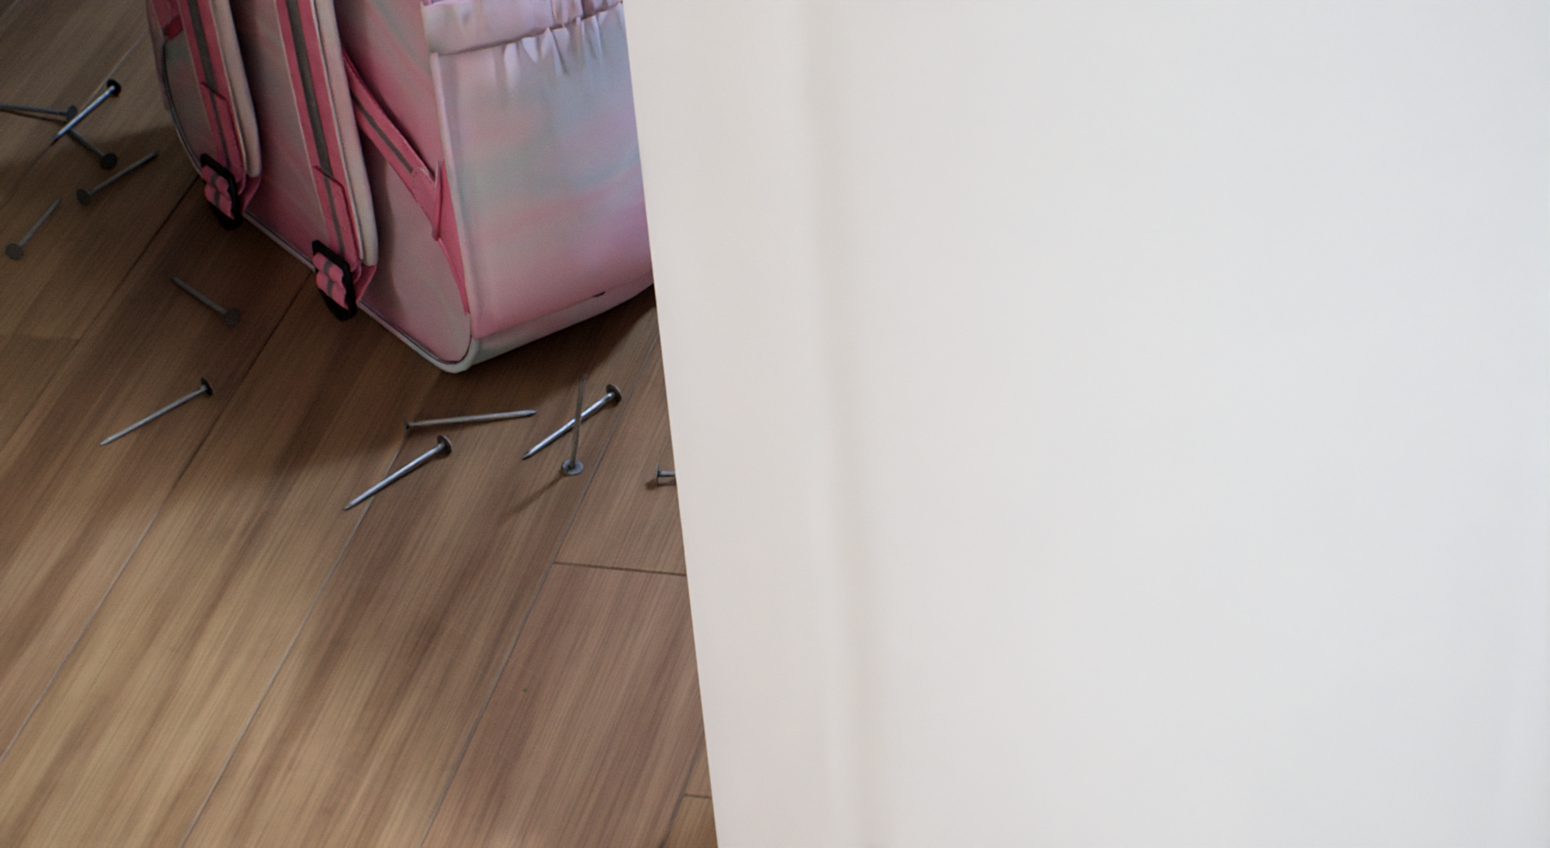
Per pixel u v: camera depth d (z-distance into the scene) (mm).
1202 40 782
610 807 1397
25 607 1536
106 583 1549
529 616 1511
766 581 1011
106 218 1836
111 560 1564
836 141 873
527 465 1612
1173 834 929
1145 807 928
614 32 1592
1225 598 874
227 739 1447
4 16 2057
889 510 931
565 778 1414
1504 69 763
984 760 956
